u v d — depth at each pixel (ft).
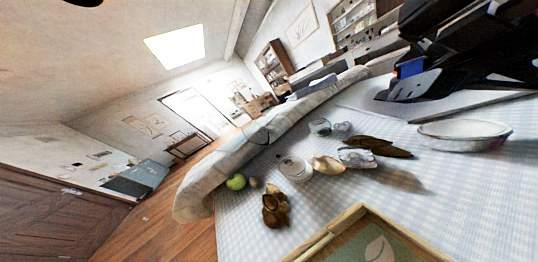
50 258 3.444
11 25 2.939
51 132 6.489
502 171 0.513
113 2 3.513
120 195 6.287
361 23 4.511
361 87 2.165
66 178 5.288
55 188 4.771
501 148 0.579
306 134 1.633
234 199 1.189
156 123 9.651
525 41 0.343
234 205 1.113
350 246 0.521
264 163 1.490
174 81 9.632
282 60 7.808
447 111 0.851
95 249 4.185
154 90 9.172
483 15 0.324
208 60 9.876
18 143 5.139
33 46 3.505
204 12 5.421
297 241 0.647
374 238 0.508
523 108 0.677
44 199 4.327
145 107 9.141
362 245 0.507
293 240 0.659
